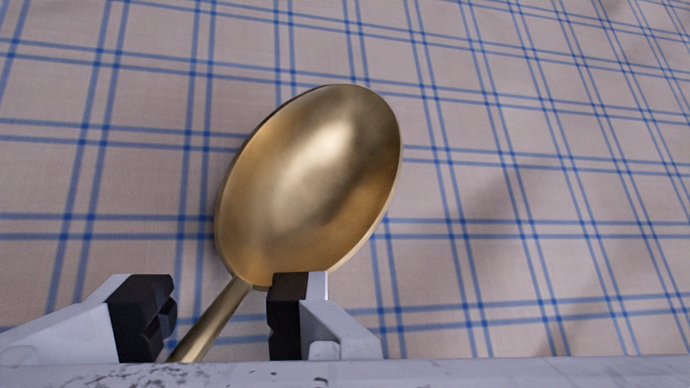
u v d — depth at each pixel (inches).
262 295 5.10
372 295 5.48
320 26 7.21
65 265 4.67
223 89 6.17
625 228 7.17
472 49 8.03
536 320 5.97
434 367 2.38
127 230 5.00
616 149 7.95
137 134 5.52
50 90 5.46
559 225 6.81
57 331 3.34
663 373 2.29
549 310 6.10
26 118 5.22
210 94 6.07
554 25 9.09
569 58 8.74
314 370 2.36
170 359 3.66
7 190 4.83
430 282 5.78
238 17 6.81
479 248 6.22
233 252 4.67
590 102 8.33
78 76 5.64
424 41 7.76
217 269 5.09
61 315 3.48
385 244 5.83
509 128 7.42
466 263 6.05
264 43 6.73
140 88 5.81
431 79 7.40
